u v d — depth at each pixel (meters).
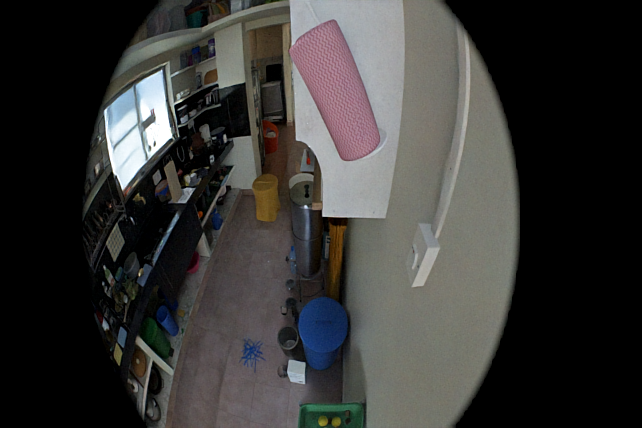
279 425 1.104
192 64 1.870
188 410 1.052
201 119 2.559
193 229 1.757
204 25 1.480
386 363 0.494
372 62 0.393
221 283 2.021
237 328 1.682
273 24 1.866
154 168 1.650
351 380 0.985
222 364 1.430
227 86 2.205
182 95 1.805
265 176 2.615
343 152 0.436
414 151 0.394
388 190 0.580
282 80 4.995
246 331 1.666
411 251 0.358
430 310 0.298
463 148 0.200
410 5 0.243
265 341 1.606
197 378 1.296
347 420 0.613
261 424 1.101
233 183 3.009
